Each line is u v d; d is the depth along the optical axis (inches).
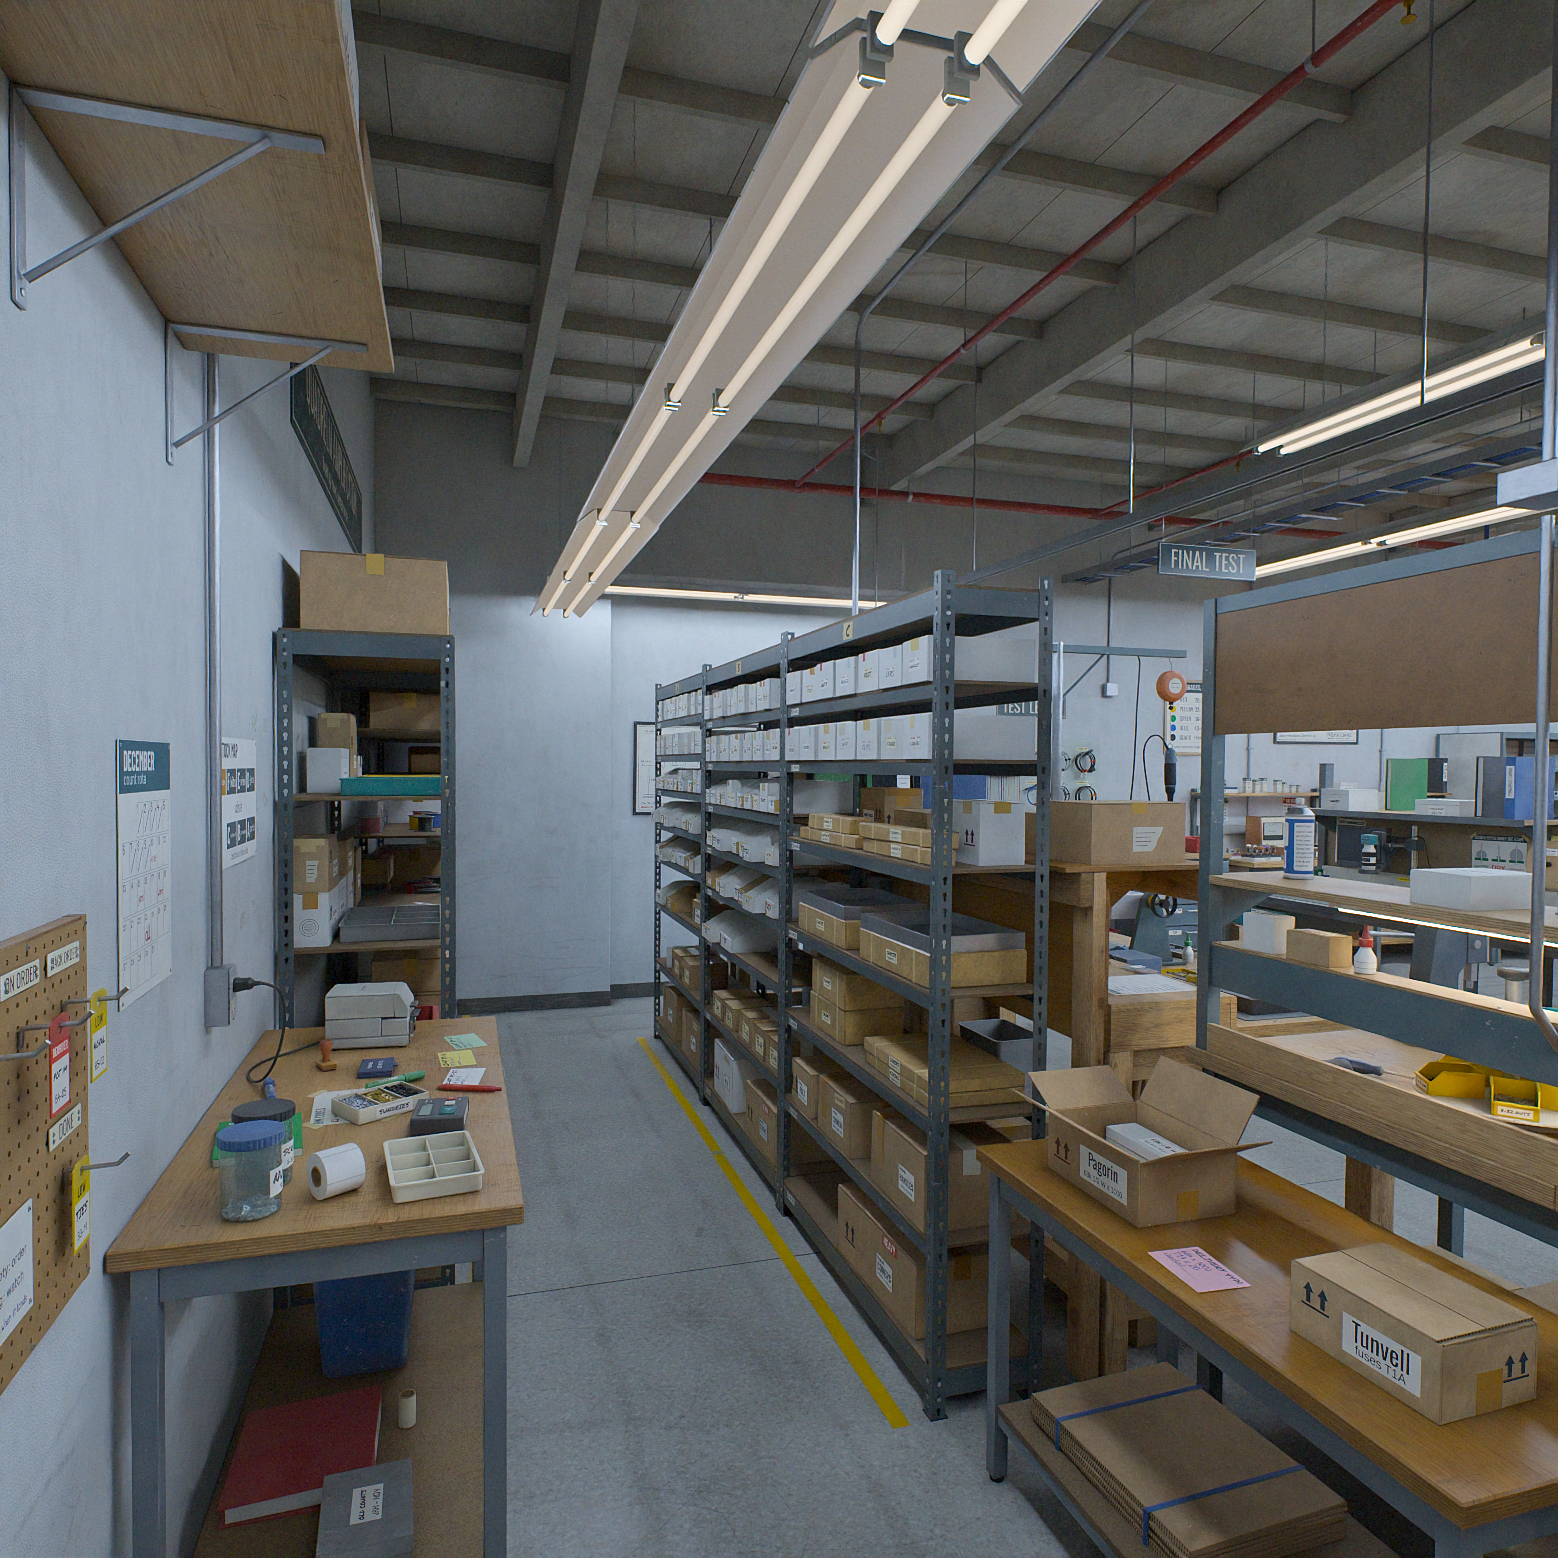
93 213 55.05
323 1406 83.99
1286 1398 57.90
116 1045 58.71
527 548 255.89
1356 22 94.92
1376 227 162.73
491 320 192.97
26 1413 46.40
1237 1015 111.94
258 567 100.95
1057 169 145.69
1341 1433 52.87
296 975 124.82
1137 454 283.79
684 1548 81.60
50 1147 46.52
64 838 50.94
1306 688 86.82
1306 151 137.69
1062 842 108.05
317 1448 78.83
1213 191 153.52
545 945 259.84
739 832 170.69
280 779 108.62
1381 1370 55.16
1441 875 76.12
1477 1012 72.42
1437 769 341.29
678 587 248.78
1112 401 233.14
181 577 72.65
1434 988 77.59
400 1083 83.18
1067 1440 82.11
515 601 255.38
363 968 158.58
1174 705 321.72
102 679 56.42
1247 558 216.01
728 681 188.47
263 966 103.47
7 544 44.48
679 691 208.14
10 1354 42.66
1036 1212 82.84
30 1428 46.84
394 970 141.45
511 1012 256.97
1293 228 139.84
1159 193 122.38
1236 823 330.50
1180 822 107.04
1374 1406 53.65
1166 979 114.91
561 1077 203.99
